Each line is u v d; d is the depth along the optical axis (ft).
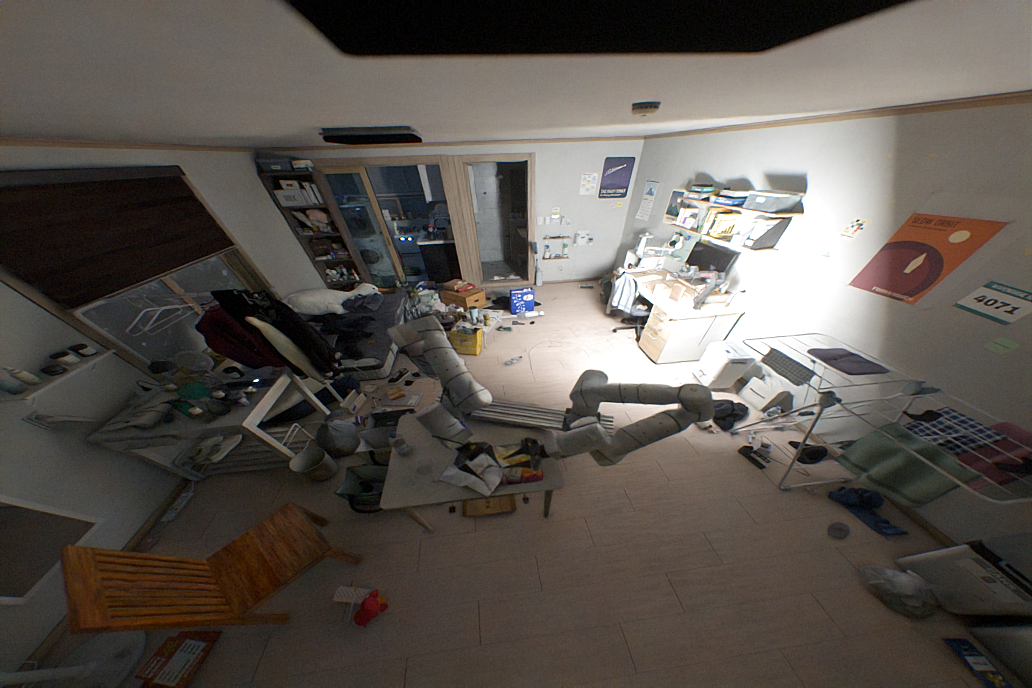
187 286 8.505
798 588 4.878
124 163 6.573
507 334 12.091
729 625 4.525
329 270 14.260
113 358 5.847
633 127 7.618
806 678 4.052
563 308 13.967
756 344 8.473
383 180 16.487
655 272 11.596
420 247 15.519
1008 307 4.319
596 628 4.541
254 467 6.955
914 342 5.329
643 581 5.019
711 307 8.917
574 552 5.415
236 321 6.426
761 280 8.016
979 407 4.723
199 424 5.420
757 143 7.556
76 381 5.278
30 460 4.630
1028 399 4.276
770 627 4.492
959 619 4.504
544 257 15.437
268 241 10.829
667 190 11.171
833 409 6.784
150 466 6.176
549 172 12.565
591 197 13.524
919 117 4.869
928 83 3.161
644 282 10.772
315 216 12.198
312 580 5.173
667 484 6.462
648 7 0.745
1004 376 4.447
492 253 20.066
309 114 3.751
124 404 5.906
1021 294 4.199
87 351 5.225
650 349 10.149
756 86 2.998
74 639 4.614
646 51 1.075
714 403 8.161
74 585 2.862
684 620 4.588
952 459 3.954
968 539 5.056
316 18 0.741
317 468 6.333
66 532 4.606
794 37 0.988
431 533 5.763
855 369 5.306
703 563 5.211
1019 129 4.024
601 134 10.111
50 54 1.542
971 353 4.718
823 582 4.935
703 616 4.621
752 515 5.866
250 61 1.752
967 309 4.687
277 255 11.204
